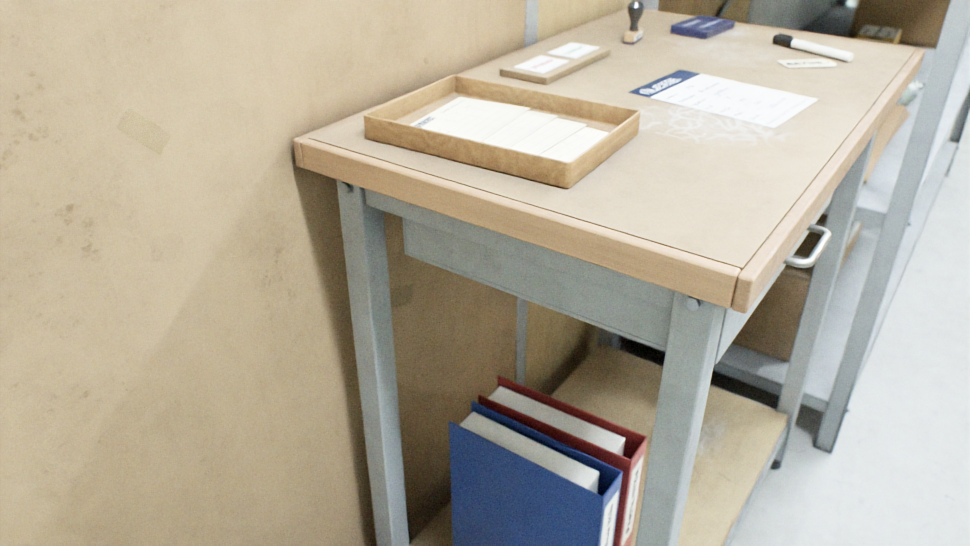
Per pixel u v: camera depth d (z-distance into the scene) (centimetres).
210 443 93.7
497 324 148.3
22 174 65.4
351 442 119.0
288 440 106.1
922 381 198.6
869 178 159.9
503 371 156.9
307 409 107.5
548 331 169.9
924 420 185.6
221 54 78.3
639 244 66.9
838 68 114.5
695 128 91.9
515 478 111.3
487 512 119.2
